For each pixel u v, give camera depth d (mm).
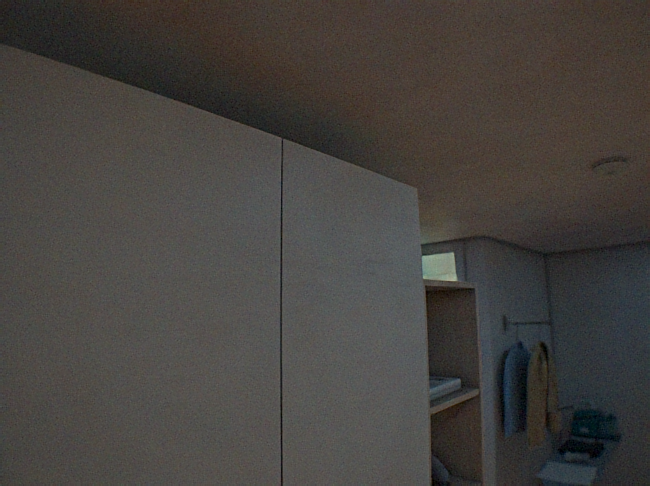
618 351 2982
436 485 1164
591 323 3169
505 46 686
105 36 643
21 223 433
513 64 740
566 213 1975
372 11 610
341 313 790
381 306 884
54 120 474
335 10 608
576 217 2069
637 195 1637
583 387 3129
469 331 1273
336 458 720
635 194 1622
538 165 1291
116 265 506
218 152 646
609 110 900
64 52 676
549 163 1270
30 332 422
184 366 549
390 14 616
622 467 2792
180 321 556
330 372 745
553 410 2410
